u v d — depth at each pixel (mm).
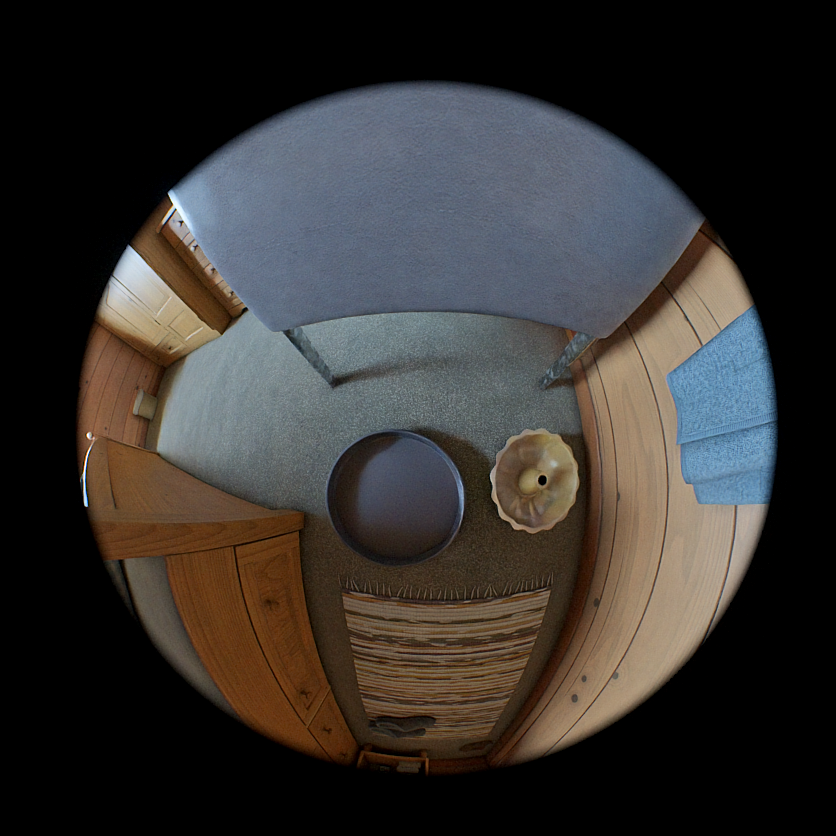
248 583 214
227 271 129
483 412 563
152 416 604
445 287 242
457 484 507
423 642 372
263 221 88
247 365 643
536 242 144
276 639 203
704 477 74
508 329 645
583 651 203
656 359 229
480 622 391
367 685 285
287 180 51
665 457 216
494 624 384
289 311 254
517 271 196
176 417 600
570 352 402
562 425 549
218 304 615
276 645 191
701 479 80
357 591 428
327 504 456
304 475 522
